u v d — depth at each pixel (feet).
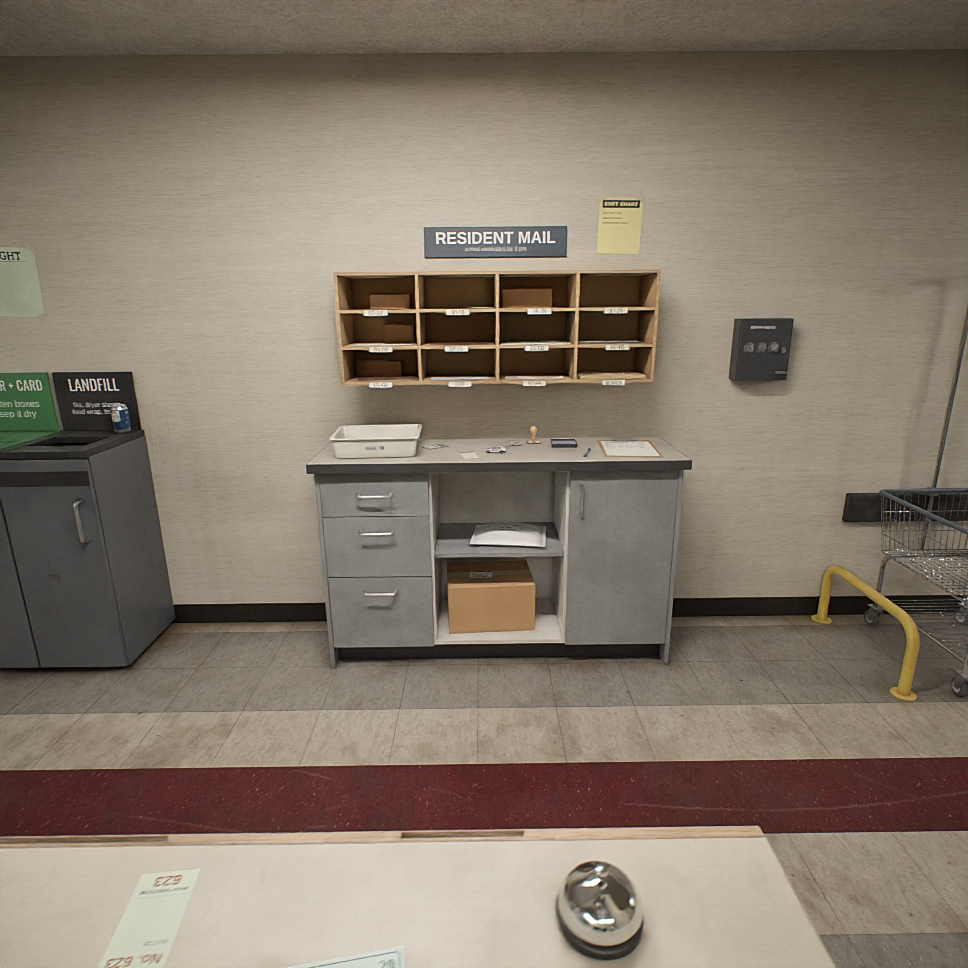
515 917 1.987
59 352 8.855
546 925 1.961
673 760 6.916
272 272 8.579
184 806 6.340
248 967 1.844
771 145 8.190
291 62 7.877
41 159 8.161
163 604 9.639
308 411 9.123
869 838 5.883
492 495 9.461
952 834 5.918
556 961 1.853
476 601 8.759
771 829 5.994
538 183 8.294
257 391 9.035
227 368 8.939
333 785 6.601
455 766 6.857
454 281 8.605
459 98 8.006
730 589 9.987
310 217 8.387
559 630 8.950
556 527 9.246
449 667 8.745
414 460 7.956
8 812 6.286
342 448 8.006
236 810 6.283
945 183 8.337
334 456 8.213
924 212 8.436
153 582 9.354
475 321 8.757
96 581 8.266
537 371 8.960
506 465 7.835
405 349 8.857
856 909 5.195
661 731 7.389
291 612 10.019
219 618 10.038
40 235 8.420
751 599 10.026
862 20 7.069
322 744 7.223
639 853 2.215
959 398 9.153
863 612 10.109
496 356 8.055
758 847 2.235
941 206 8.417
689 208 8.396
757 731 7.373
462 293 8.650
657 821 6.100
